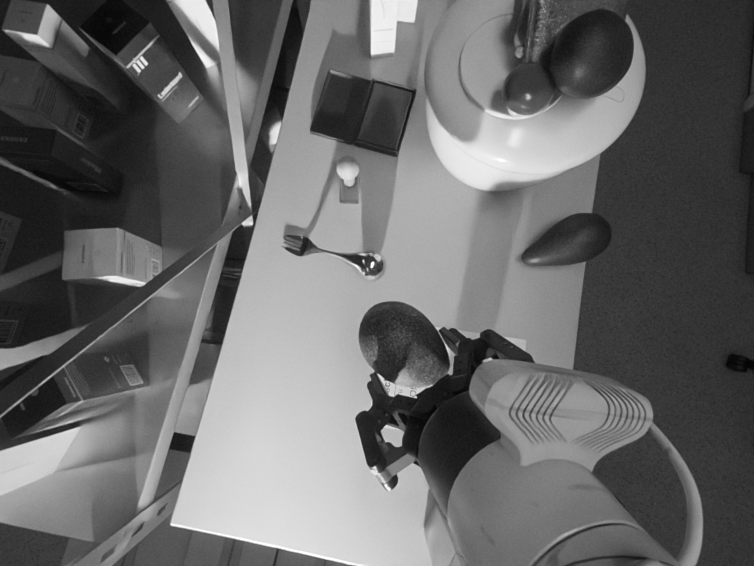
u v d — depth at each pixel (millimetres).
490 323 544
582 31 322
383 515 502
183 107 513
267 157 947
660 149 1556
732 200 1522
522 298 550
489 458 183
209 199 509
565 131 404
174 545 987
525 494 161
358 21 622
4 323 456
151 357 475
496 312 546
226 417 521
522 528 153
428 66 436
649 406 181
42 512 447
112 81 497
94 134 523
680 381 1409
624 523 150
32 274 491
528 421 167
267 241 562
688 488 168
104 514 447
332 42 616
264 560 969
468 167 471
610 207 1516
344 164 502
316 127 589
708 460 1367
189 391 854
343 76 602
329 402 525
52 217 504
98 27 408
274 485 507
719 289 1465
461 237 564
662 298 1458
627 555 135
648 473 1358
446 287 552
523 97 359
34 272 492
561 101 403
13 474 394
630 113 421
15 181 511
